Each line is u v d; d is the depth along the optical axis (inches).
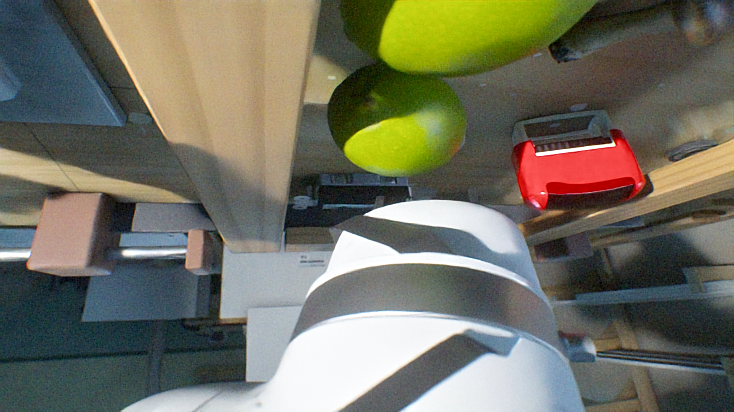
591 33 5.75
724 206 50.02
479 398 2.69
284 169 6.58
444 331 3.21
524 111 8.98
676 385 66.81
